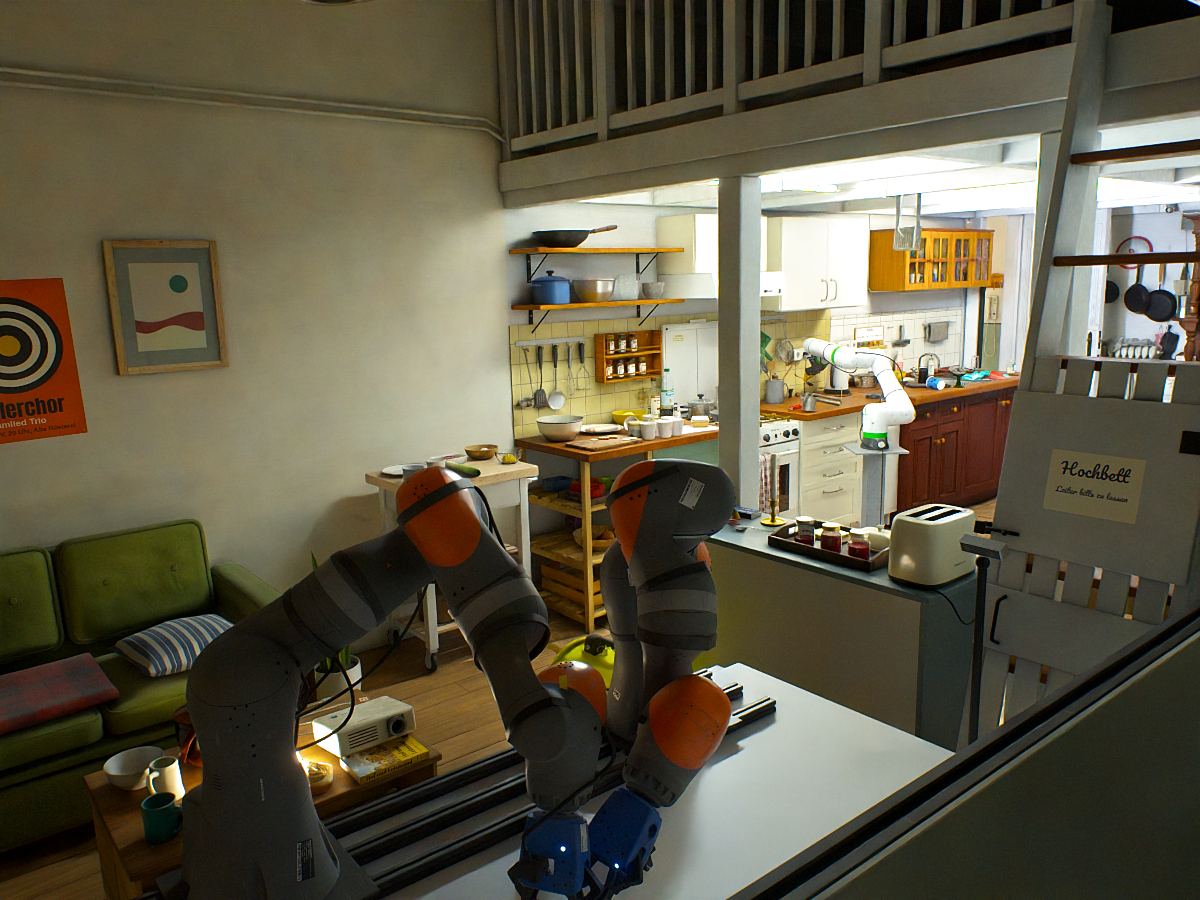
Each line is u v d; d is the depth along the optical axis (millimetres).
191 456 3781
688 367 5498
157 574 3520
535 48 4237
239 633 1457
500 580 1402
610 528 4816
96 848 2883
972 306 7383
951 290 7311
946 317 7300
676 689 1454
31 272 3341
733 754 1973
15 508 3406
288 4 3790
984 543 1781
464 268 4479
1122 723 711
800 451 5409
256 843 1425
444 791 1846
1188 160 3816
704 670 2326
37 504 3450
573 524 4885
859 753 1963
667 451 4693
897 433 6029
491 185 4514
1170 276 7289
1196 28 2168
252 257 3831
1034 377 2281
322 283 4037
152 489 3701
